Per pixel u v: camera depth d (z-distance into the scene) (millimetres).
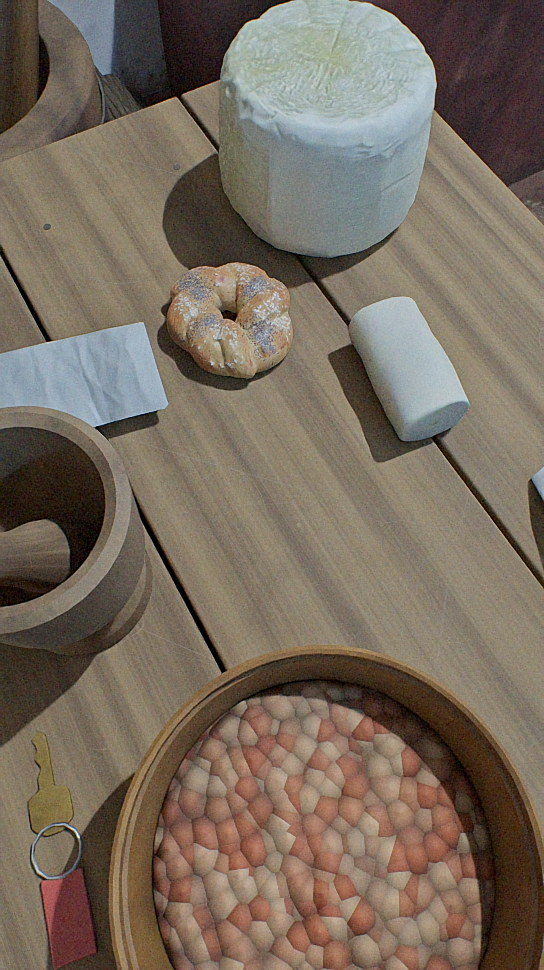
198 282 455
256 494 422
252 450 435
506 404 450
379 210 455
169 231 507
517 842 285
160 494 422
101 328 471
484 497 424
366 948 283
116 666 380
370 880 291
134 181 526
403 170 438
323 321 476
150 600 395
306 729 322
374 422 444
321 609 394
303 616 392
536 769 361
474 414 447
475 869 300
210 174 530
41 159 534
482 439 440
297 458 433
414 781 313
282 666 308
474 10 1101
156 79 1696
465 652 385
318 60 422
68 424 296
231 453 434
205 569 403
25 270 490
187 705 290
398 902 289
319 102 407
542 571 405
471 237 508
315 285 488
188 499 421
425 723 324
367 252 501
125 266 493
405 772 314
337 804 308
